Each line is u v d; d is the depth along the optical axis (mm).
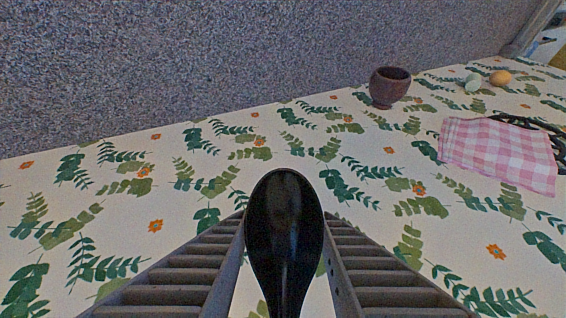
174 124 501
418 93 610
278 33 457
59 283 276
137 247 307
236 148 448
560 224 340
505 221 342
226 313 90
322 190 378
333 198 367
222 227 118
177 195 368
